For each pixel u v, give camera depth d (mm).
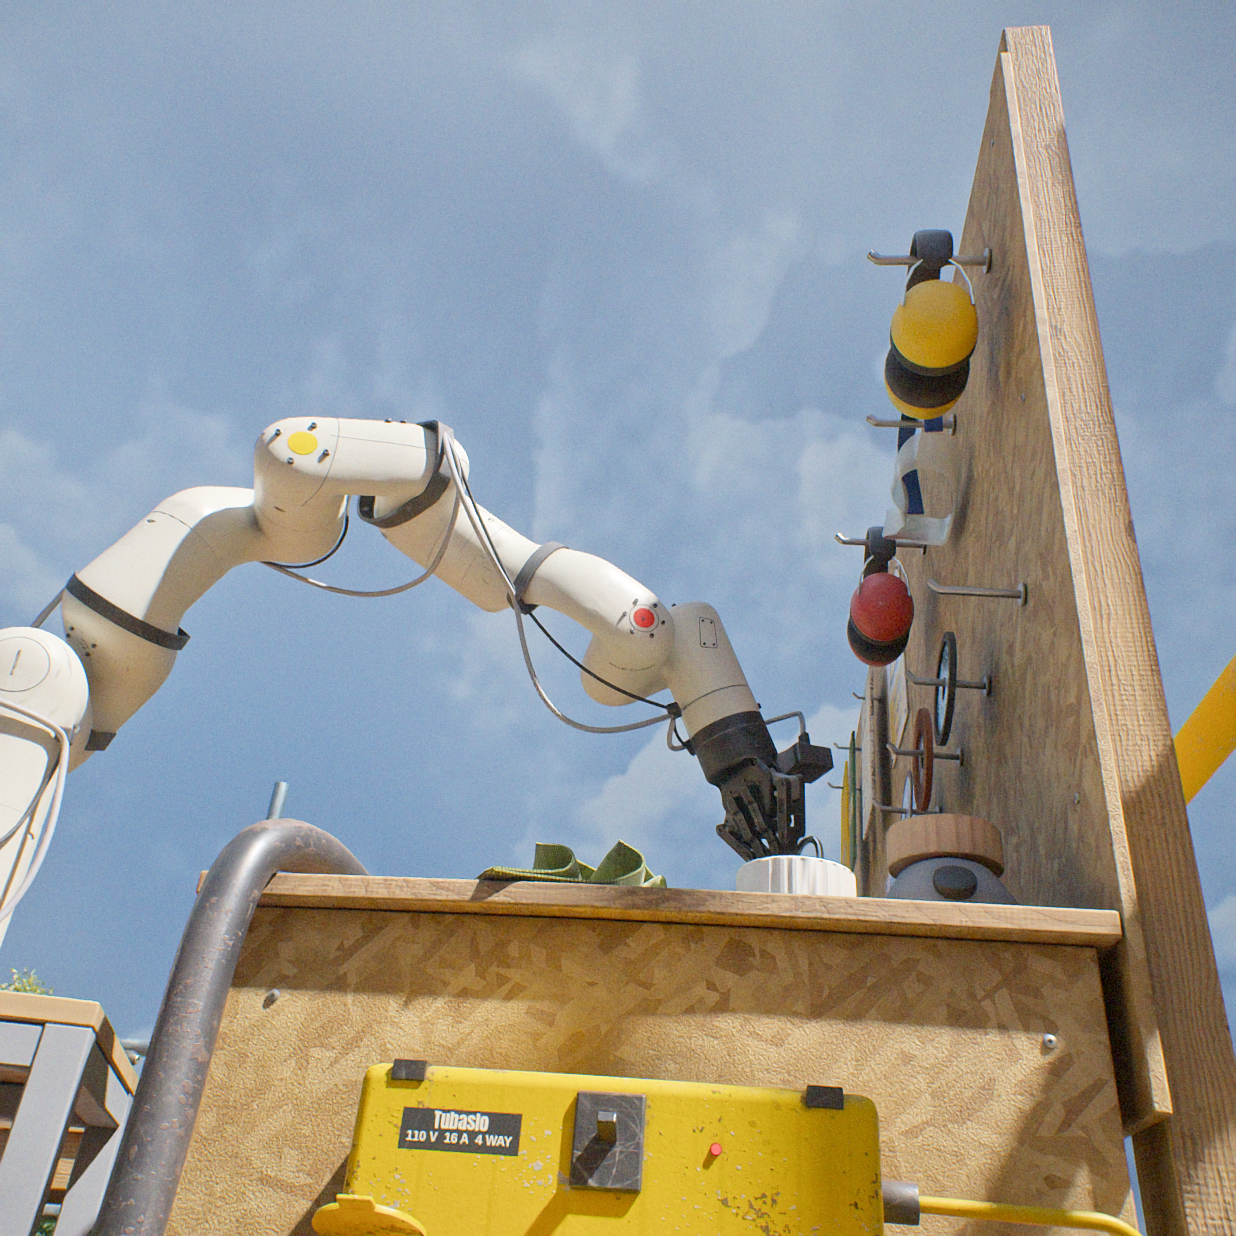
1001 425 1135
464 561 1137
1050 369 981
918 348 1106
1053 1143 703
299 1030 783
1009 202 1127
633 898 786
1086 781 830
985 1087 722
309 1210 727
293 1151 745
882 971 763
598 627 1077
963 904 763
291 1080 767
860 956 769
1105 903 784
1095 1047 728
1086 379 997
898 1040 741
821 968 768
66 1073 733
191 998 727
